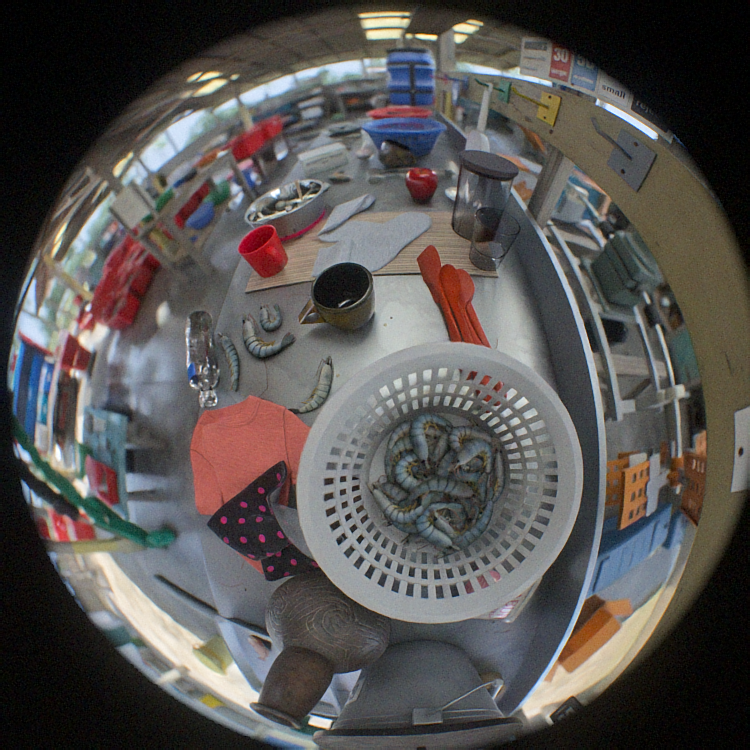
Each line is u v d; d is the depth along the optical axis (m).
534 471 0.234
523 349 0.337
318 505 0.200
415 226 0.410
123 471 0.712
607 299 0.547
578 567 0.180
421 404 0.301
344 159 0.529
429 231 0.414
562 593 0.185
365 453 0.293
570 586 0.177
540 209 0.289
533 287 0.361
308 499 0.189
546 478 0.281
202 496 0.279
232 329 0.388
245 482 0.283
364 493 0.285
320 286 0.318
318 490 0.205
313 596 0.175
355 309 0.294
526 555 0.177
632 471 0.313
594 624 0.440
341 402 0.210
